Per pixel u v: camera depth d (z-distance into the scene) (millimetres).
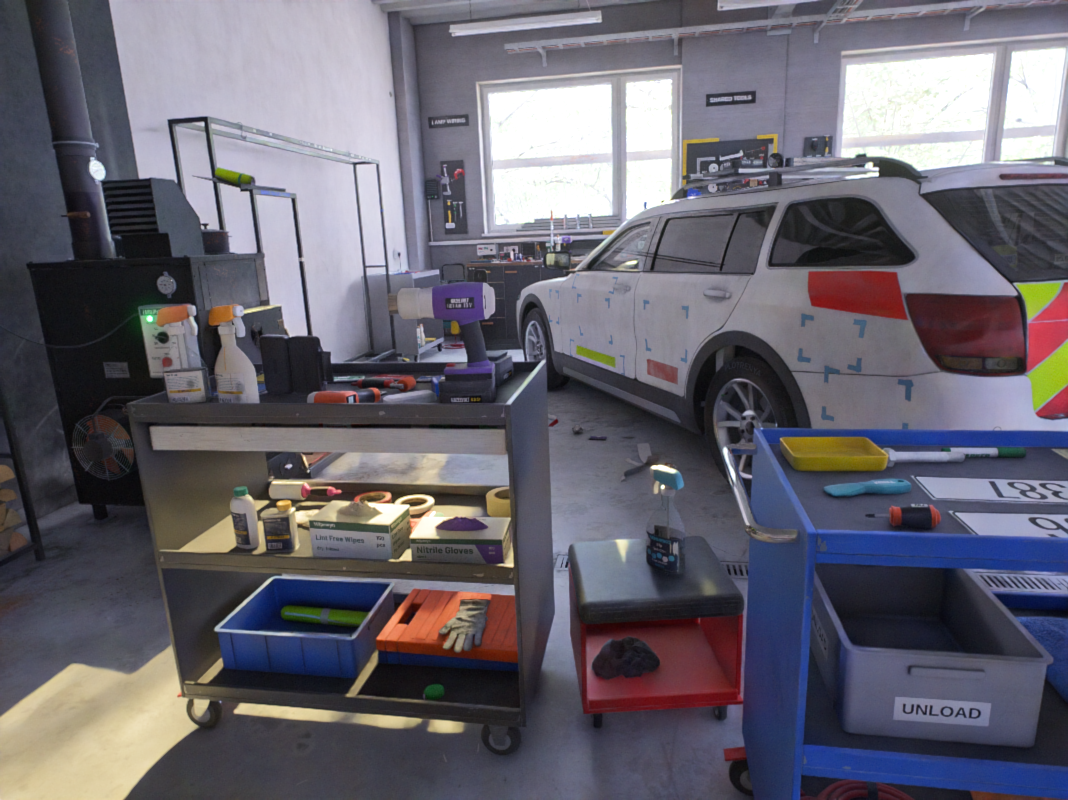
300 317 5771
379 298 6827
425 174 8489
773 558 1150
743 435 3195
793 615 988
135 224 2905
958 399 2224
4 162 3129
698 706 1688
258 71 5148
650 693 1729
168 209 2793
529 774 1606
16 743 1780
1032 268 2858
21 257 3215
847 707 1034
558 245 8053
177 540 1710
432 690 1689
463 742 1717
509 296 8055
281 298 5474
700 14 7495
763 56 7490
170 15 4206
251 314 3063
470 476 3637
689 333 3405
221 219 4026
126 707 1903
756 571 1335
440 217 8587
